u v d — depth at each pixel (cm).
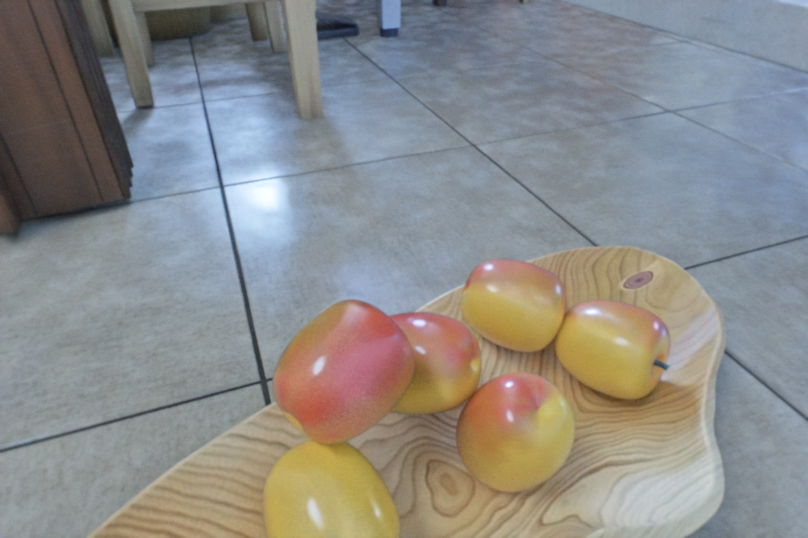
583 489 30.8
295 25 76.0
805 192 62.2
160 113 87.5
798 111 83.2
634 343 32.3
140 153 74.6
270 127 81.6
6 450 35.8
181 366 41.4
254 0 87.8
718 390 38.6
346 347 24.6
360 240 55.5
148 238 56.6
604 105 86.9
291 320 45.6
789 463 33.7
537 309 34.5
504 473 28.1
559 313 35.0
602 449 32.8
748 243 53.8
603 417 35.0
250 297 48.2
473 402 29.8
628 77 98.7
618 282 42.5
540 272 35.9
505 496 31.1
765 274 49.6
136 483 33.4
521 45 119.2
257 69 107.2
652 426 32.7
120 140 62.6
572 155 71.5
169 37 128.5
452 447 33.7
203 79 102.3
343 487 24.4
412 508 30.5
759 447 34.7
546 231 56.3
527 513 30.0
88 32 58.2
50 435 36.6
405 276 50.3
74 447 35.6
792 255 52.0
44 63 51.1
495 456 27.8
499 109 86.2
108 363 41.8
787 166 67.7
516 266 35.8
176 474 27.2
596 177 66.2
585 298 42.1
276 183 66.4
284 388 24.6
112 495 32.8
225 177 68.0
